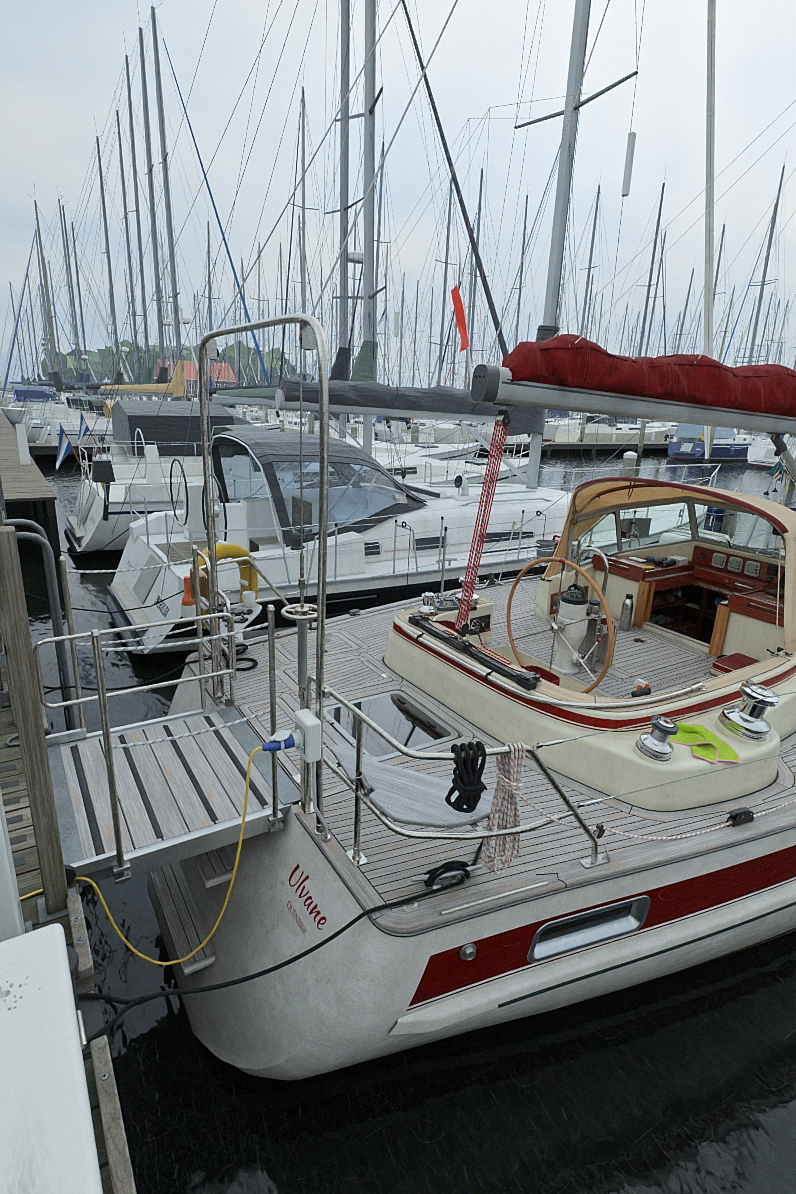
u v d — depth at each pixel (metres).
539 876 2.379
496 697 3.377
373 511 7.590
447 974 2.250
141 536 8.179
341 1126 2.504
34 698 1.912
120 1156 1.411
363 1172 2.359
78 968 1.862
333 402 7.757
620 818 2.759
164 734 3.272
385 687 3.904
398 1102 2.598
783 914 3.066
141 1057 2.730
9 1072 1.070
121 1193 1.346
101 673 2.122
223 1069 2.696
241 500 7.704
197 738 3.248
